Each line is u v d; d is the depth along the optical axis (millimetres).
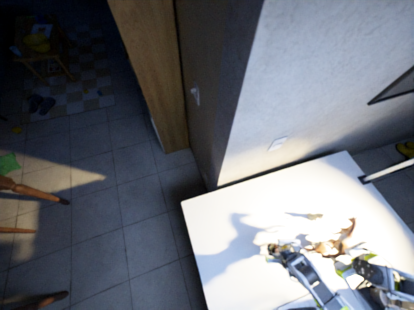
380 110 1073
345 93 737
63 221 1785
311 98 677
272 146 953
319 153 1503
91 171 2025
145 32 978
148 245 1716
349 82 672
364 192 1233
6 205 1839
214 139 970
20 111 2351
